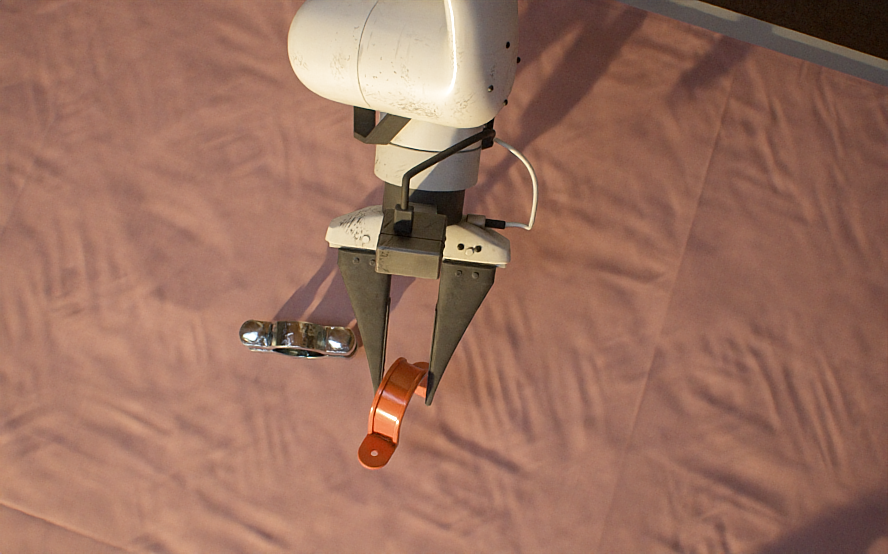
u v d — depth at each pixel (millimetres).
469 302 738
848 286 915
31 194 930
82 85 955
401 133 670
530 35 971
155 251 918
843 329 905
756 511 867
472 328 903
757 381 894
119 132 944
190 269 914
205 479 870
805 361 898
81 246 918
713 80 961
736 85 960
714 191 935
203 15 973
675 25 974
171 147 941
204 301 907
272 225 924
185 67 960
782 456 878
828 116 954
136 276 912
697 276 916
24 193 930
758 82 961
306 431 881
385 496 868
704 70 964
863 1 1832
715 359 898
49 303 906
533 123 949
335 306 907
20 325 901
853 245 924
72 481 869
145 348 897
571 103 954
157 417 882
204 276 912
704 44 970
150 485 869
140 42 966
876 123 952
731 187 936
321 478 871
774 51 969
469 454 877
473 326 903
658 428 883
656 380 893
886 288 915
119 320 902
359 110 682
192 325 902
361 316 749
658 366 896
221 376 891
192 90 955
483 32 542
